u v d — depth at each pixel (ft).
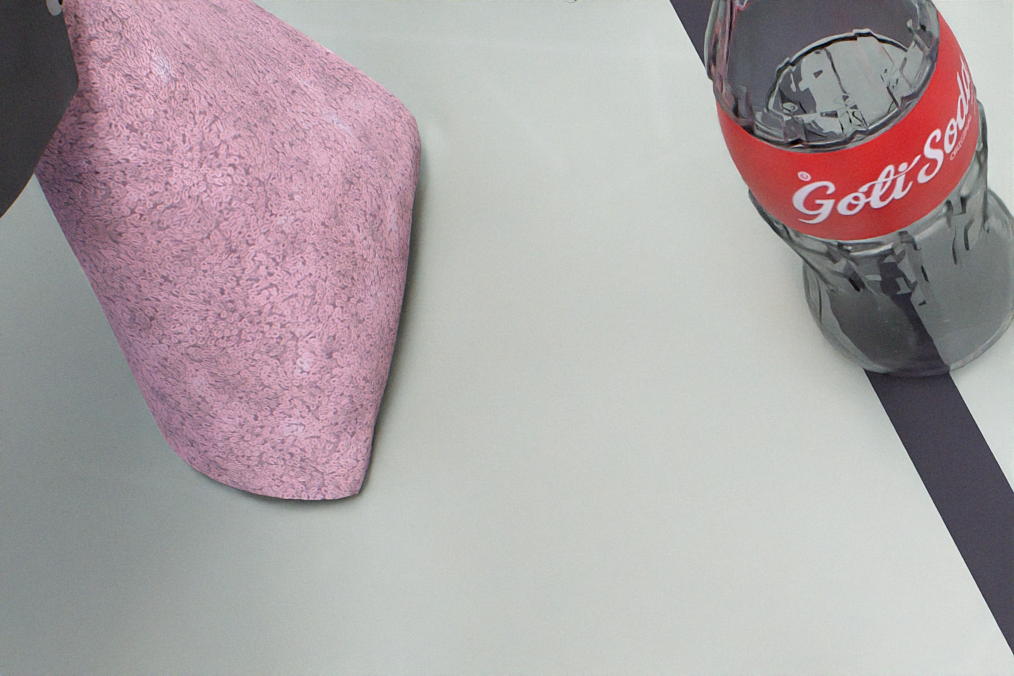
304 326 1.707
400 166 1.826
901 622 1.708
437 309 1.870
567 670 1.736
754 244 1.846
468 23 1.970
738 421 1.790
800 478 1.764
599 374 1.825
